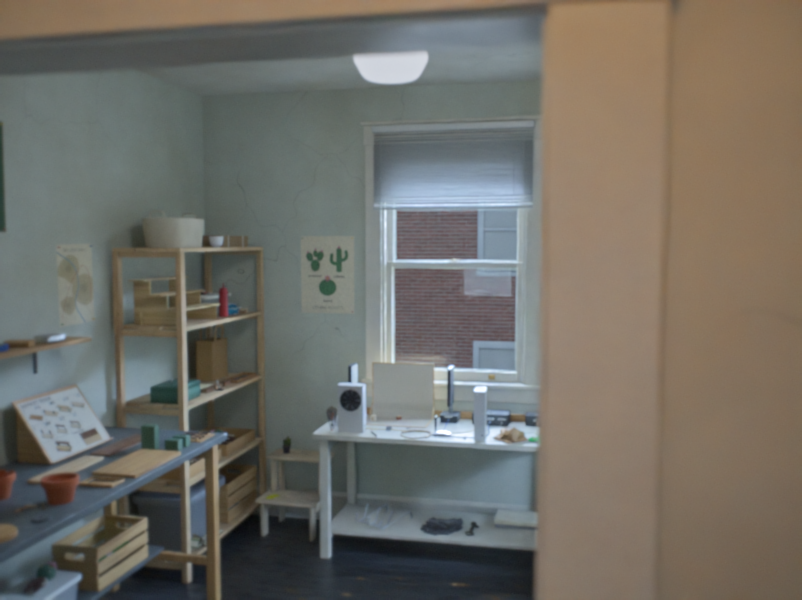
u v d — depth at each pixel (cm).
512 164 477.3
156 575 436.0
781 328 70.1
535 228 480.5
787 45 68.3
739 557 72.3
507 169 477.3
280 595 411.1
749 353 70.8
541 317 74.7
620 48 69.6
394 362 495.5
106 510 412.4
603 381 72.1
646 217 70.2
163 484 425.1
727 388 71.4
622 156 70.3
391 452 513.2
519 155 475.2
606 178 70.7
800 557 71.1
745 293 70.5
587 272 71.7
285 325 523.0
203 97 524.0
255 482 522.3
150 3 78.9
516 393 490.6
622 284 71.1
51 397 368.0
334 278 513.0
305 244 515.7
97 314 414.4
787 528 71.2
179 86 493.4
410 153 490.1
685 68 70.2
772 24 68.4
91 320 409.3
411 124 492.4
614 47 69.7
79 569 359.8
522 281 478.2
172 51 86.2
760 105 69.1
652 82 69.2
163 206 477.9
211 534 399.9
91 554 357.8
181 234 430.4
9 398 351.4
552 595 74.6
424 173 488.9
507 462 496.8
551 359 73.0
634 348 71.2
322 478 456.1
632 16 69.2
